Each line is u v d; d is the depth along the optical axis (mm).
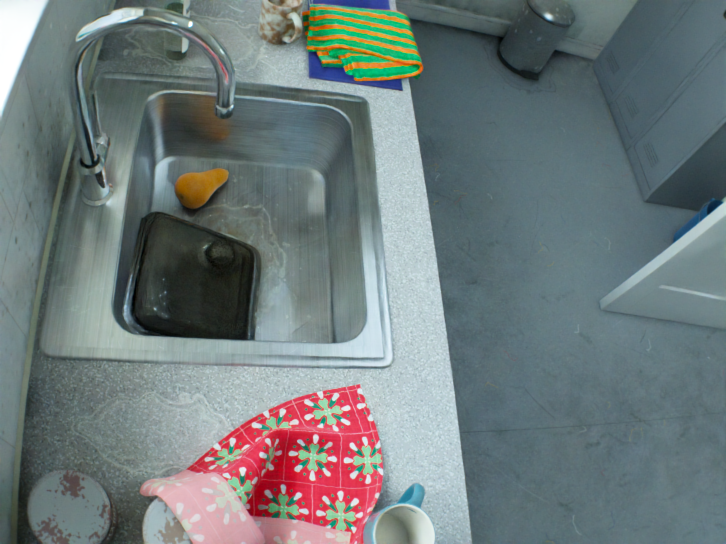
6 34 569
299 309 1044
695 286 2002
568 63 2878
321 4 1157
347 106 1062
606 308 2155
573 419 1931
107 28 570
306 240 1112
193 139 1089
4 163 591
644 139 2516
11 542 604
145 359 760
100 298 782
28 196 693
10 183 618
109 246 820
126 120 926
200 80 1002
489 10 2671
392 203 988
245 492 654
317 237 1121
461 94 2524
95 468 683
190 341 790
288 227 1115
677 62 2274
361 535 685
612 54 2734
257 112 1047
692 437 2026
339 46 1087
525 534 1704
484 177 2326
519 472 1794
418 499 687
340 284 1022
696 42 2146
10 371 648
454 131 2403
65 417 700
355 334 900
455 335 1962
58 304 761
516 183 2360
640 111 2540
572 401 1962
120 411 724
